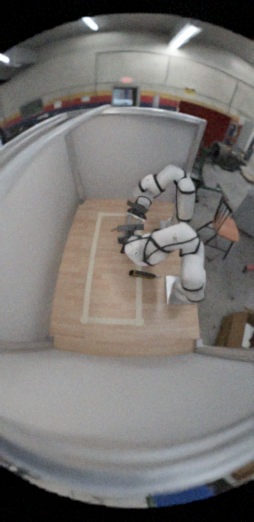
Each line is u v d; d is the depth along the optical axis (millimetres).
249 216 1940
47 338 650
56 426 84
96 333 732
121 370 423
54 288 813
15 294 452
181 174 650
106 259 949
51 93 2333
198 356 583
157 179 696
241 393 151
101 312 790
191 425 104
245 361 329
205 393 197
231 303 1667
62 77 1838
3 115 2222
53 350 615
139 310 813
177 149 815
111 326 758
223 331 1396
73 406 150
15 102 1993
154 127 683
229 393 168
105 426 110
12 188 383
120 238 697
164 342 735
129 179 1058
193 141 736
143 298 849
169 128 682
